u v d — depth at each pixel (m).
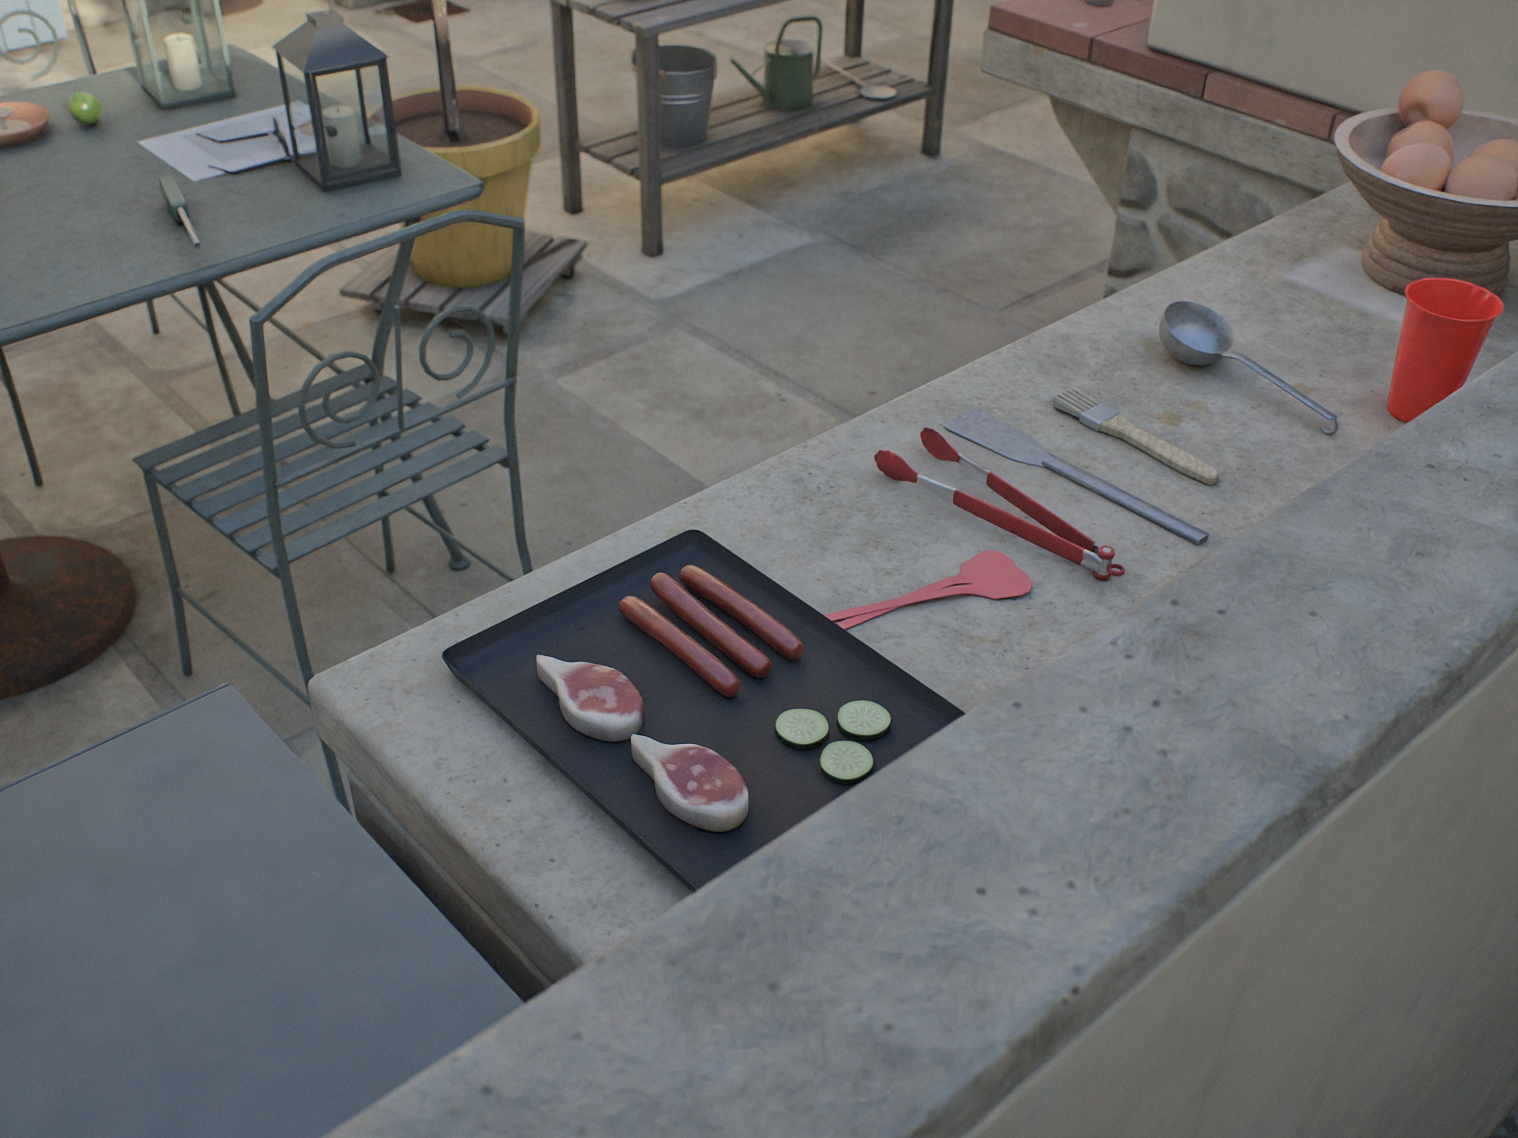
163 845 0.931
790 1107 0.543
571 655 1.296
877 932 0.607
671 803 1.140
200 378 3.384
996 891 0.624
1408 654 0.748
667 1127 0.536
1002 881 0.629
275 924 0.884
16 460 3.113
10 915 0.886
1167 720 0.708
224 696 1.039
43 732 2.480
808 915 0.613
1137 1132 0.752
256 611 2.736
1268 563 0.806
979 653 1.309
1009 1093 0.602
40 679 2.556
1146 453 1.566
